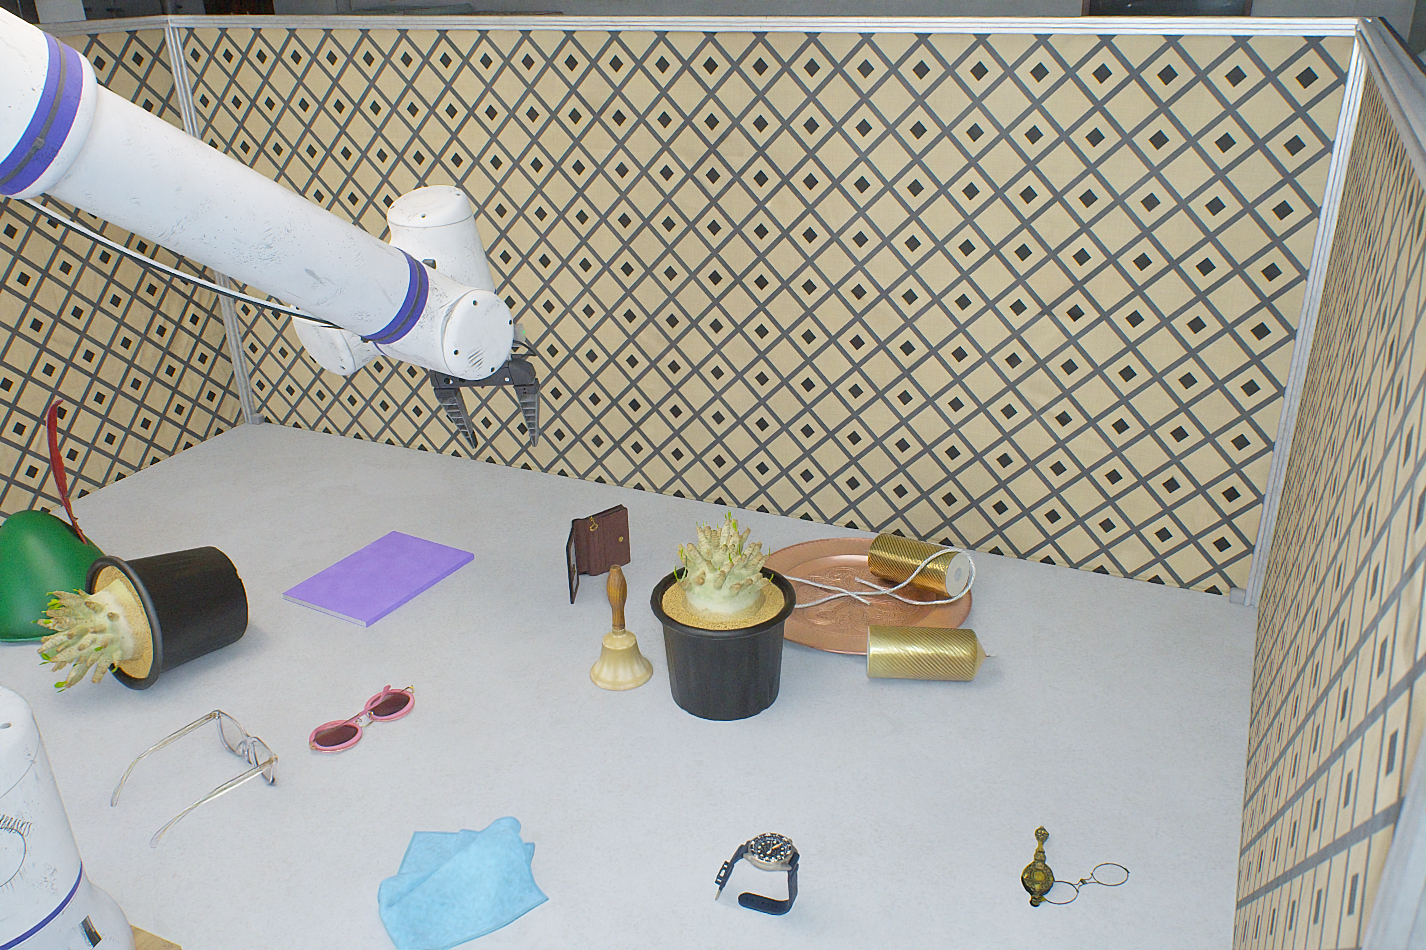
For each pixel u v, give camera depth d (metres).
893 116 1.597
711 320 1.842
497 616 1.657
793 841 1.228
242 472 2.140
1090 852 1.204
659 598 1.429
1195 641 1.560
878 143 1.620
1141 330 1.570
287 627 1.642
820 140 1.653
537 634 1.611
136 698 1.492
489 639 1.602
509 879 1.158
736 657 1.376
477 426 2.134
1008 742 1.372
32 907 0.964
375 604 1.675
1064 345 1.621
